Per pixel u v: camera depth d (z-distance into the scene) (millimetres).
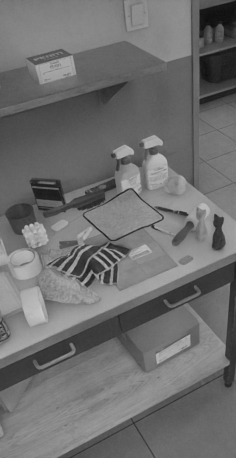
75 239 1507
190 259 1394
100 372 1914
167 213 1571
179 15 1502
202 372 1878
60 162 1624
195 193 1644
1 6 1238
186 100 1723
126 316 1379
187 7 1498
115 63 1317
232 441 1899
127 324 1406
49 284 1295
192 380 1855
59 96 1205
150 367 1877
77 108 1528
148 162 1605
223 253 1406
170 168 1779
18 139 1494
